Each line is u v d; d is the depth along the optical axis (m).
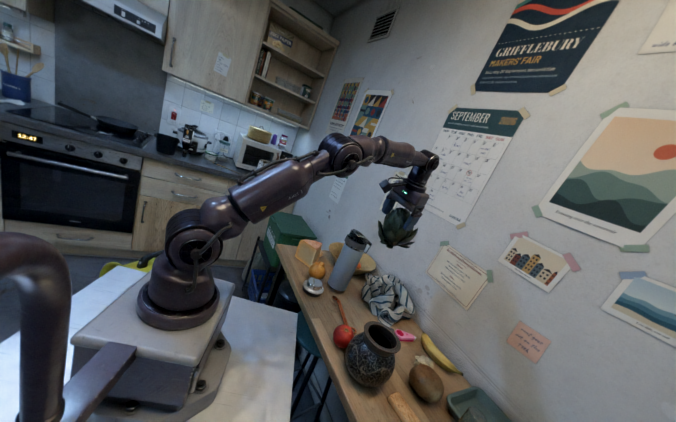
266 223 2.259
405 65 1.324
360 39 1.787
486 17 0.972
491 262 0.804
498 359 0.744
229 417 0.479
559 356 0.637
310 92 2.303
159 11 1.582
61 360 0.227
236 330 0.666
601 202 0.620
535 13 0.825
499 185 0.823
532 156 0.758
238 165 2.112
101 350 0.343
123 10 1.425
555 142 0.717
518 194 0.772
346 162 0.454
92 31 1.724
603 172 0.627
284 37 2.047
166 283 0.385
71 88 1.798
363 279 1.173
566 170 0.684
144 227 1.859
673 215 0.534
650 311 0.537
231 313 0.712
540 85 0.774
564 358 0.629
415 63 1.261
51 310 0.199
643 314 0.543
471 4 1.041
